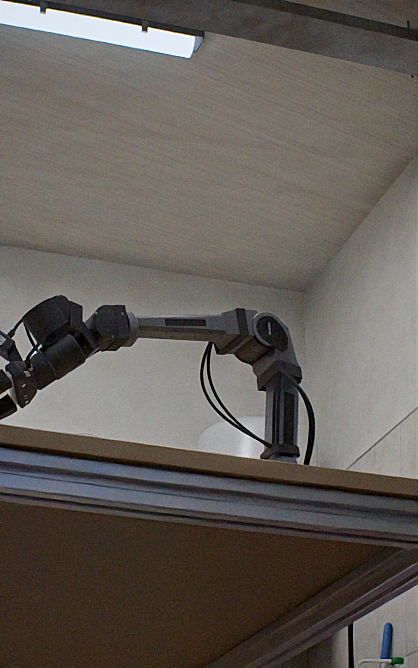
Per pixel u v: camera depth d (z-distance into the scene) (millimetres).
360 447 4847
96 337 2193
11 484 1563
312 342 5472
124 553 1933
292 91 4421
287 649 2266
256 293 5579
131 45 4089
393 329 4717
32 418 5077
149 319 2238
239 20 3779
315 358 5414
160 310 5418
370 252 5018
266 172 4852
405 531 1696
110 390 5216
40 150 4741
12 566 2003
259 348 2310
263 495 1657
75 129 4626
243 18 3771
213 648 2437
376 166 4805
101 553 1936
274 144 4695
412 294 4605
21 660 2560
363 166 4806
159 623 2282
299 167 4820
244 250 5345
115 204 5054
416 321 4543
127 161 4799
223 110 4521
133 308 5386
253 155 4757
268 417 2296
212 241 5287
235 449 4826
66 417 5119
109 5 3725
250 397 5381
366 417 4834
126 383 5248
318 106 4492
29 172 4866
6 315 5213
